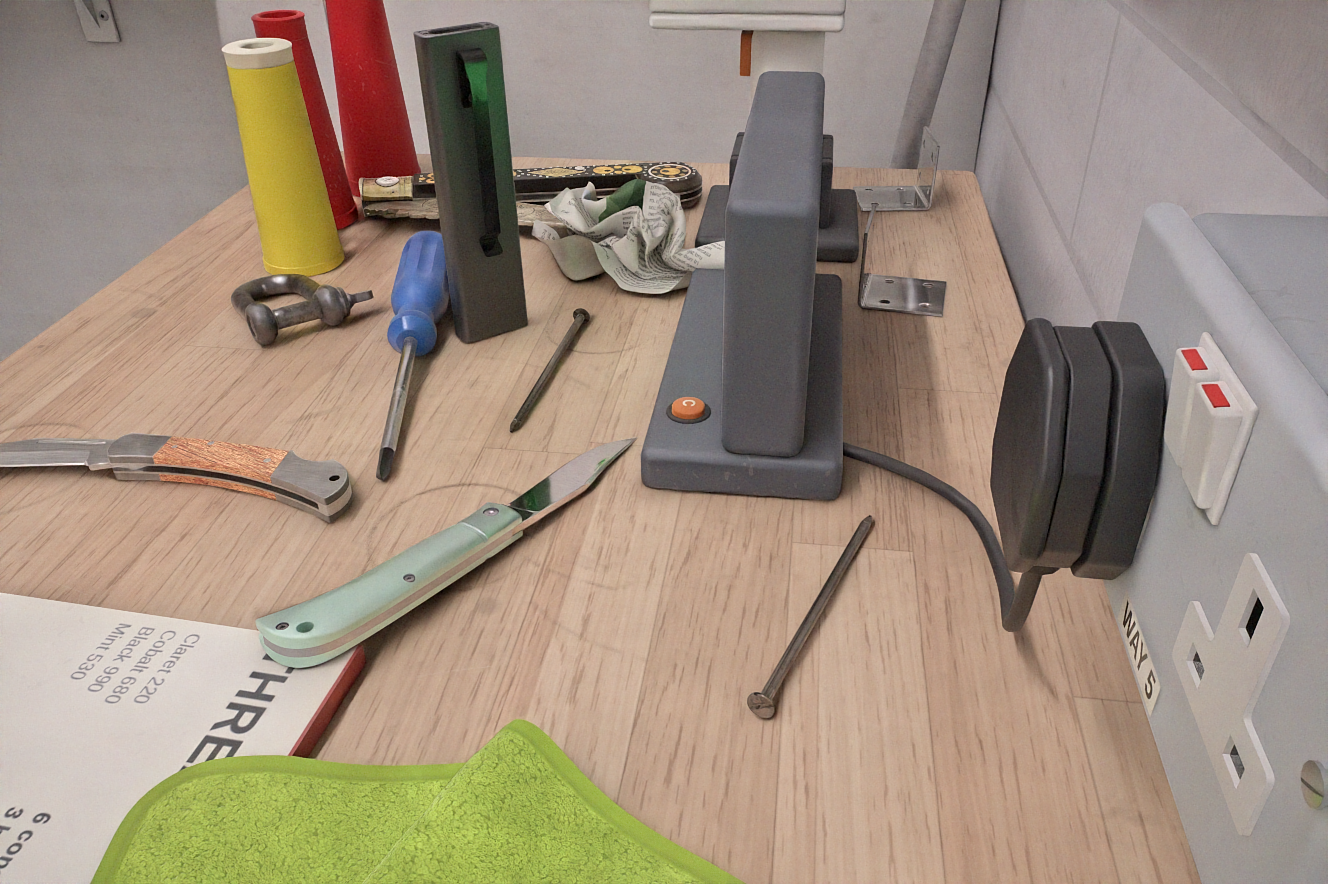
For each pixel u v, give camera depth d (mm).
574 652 320
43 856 255
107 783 273
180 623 323
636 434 423
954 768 281
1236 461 181
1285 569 162
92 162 889
